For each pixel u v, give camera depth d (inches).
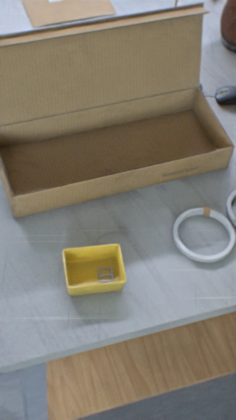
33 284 46.58
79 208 50.97
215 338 69.79
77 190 49.76
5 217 49.90
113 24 49.25
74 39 49.76
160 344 68.86
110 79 52.86
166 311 46.12
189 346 68.99
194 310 46.35
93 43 50.51
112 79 52.92
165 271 48.11
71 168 53.16
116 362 67.26
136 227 50.31
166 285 47.40
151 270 48.07
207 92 60.18
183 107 57.89
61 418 63.38
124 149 54.87
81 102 53.11
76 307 45.74
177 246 49.38
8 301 45.61
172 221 50.93
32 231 49.32
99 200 51.60
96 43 50.59
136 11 66.62
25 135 53.60
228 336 70.06
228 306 46.78
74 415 63.65
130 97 54.49
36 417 60.01
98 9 66.13
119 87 53.57
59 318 45.13
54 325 44.78
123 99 54.36
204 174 54.12
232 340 69.81
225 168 54.71
